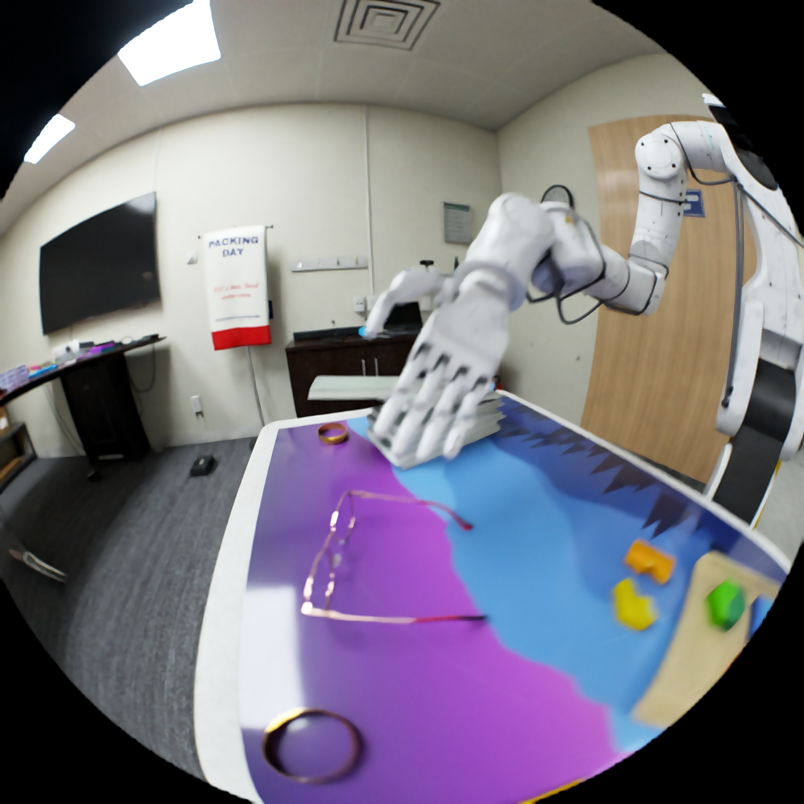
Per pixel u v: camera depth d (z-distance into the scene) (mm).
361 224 1756
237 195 1430
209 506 1197
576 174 1217
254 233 1425
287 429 493
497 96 1236
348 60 911
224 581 187
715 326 641
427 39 730
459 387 227
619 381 1138
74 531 745
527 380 2143
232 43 501
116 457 1466
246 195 1451
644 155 227
